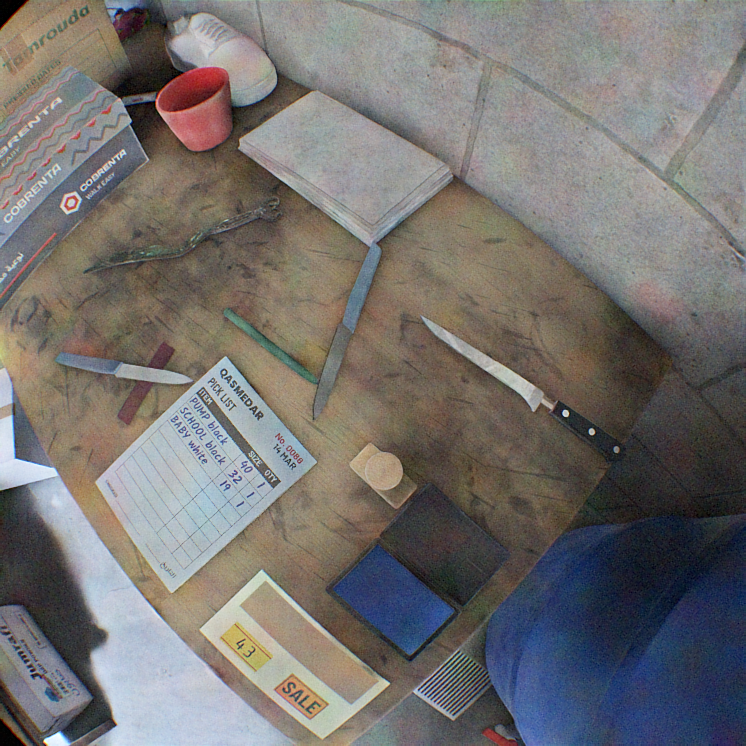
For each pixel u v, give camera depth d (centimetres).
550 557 72.6
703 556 33.9
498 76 37.8
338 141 53.6
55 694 84.9
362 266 49.0
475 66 38.6
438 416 45.4
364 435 44.7
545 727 40.9
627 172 35.8
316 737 34.9
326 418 45.2
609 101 31.1
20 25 35.5
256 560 40.7
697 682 22.1
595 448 44.1
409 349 47.5
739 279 33.1
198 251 50.9
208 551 40.2
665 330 46.8
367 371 46.7
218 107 49.6
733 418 45.6
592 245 47.1
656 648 29.1
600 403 46.1
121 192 54.2
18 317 48.1
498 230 52.4
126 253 50.1
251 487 42.3
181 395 45.5
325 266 50.3
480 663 77.1
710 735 17.0
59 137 41.7
